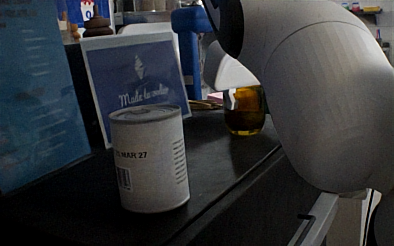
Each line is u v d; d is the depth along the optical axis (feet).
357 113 0.824
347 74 0.876
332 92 0.859
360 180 0.891
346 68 0.888
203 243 1.387
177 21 4.406
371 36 1.050
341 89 0.854
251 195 1.741
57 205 1.628
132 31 4.405
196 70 4.476
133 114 1.576
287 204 2.193
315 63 0.931
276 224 2.050
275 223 2.035
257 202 1.805
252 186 1.746
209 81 2.173
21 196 1.747
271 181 1.952
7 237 1.555
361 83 0.855
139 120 1.416
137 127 1.423
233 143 2.335
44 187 1.849
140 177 1.466
